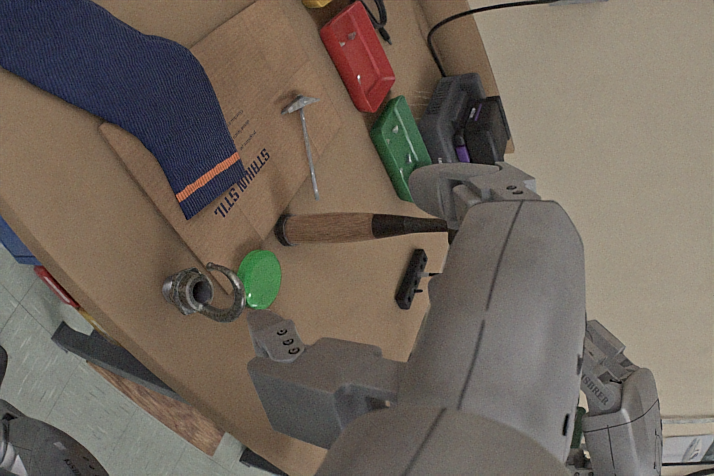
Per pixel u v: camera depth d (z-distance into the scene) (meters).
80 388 1.001
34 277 0.913
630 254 0.945
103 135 0.270
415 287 0.625
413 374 0.099
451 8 0.692
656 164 0.754
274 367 0.136
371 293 0.557
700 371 1.118
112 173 0.280
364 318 0.543
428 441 0.072
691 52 0.559
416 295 0.660
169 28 0.312
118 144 0.279
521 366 0.088
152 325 0.307
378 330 0.570
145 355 0.310
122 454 1.082
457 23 0.709
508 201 0.133
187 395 0.353
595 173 0.841
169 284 0.311
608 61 0.660
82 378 1.010
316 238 0.396
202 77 0.332
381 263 0.577
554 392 0.086
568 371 0.091
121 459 1.077
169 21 0.311
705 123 0.635
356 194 0.532
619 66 0.656
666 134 0.698
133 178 0.294
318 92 0.467
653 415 0.224
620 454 0.204
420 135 0.630
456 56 0.759
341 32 0.506
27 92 0.219
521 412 0.081
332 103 0.487
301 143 0.444
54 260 0.245
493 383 0.087
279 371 0.133
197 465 1.307
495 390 0.085
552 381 0.087
